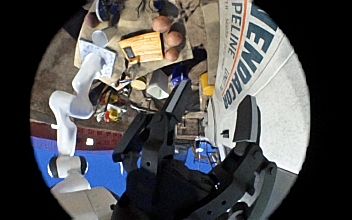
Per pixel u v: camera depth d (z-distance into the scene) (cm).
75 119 113.9
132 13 9.1
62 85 24.3
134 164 5.5
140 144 6.4
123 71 41.5
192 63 105.2
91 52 18.1
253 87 17.7
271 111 10.3
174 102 5.2
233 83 35.8
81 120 133.4
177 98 5.3
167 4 7.5
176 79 103.8
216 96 88.5
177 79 103.3
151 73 134.3
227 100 51.9
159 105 308.7
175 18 13.1
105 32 9.9
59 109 9.6
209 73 81.3
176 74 102.2
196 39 62.1
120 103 249.4
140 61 33.8
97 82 110.5
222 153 73.6
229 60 31.2
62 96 10.4
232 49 22.8
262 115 14.8
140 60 33.1
